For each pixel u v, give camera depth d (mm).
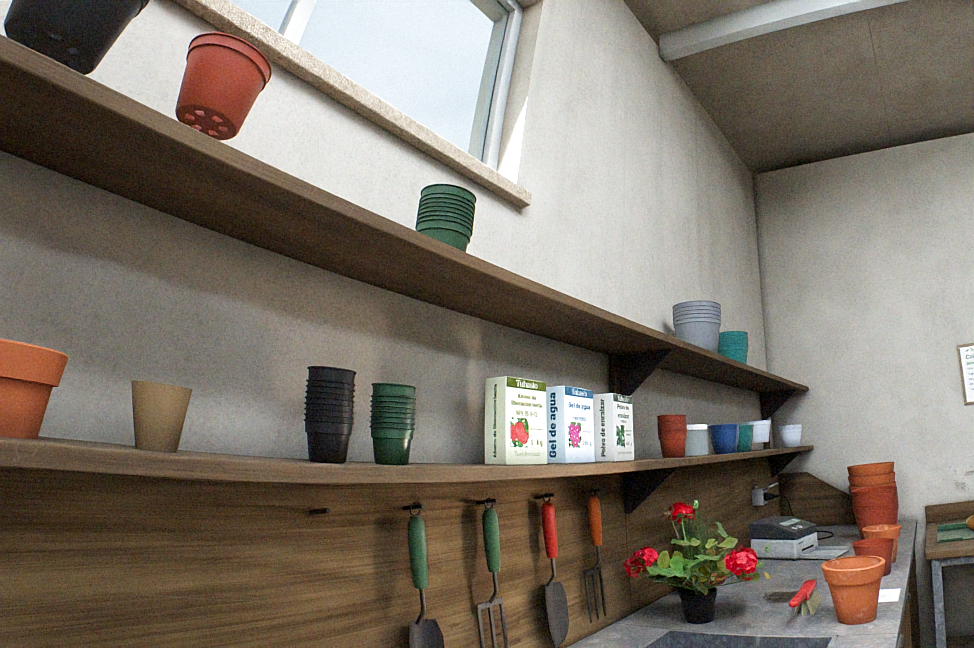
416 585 715
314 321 700
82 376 356
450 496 877
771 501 2708
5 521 241
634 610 1358
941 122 3115
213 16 524
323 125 744
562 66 1508
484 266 810
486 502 927
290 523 571
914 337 2902
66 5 262
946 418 2737
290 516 574
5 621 215
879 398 2877
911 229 3062
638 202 1883
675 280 2088
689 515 1478
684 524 1752
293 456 621
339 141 776
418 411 876
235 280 576
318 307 711
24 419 235
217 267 550
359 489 699
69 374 341
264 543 524
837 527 2652
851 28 2323
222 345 545
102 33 308
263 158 632
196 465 346
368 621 641
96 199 388
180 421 386
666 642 1175
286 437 617
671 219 2139
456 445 947
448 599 805
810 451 2917
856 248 3137
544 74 1415
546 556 1086
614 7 1885
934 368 2825
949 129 3193
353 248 663
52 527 281
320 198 534
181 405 388
